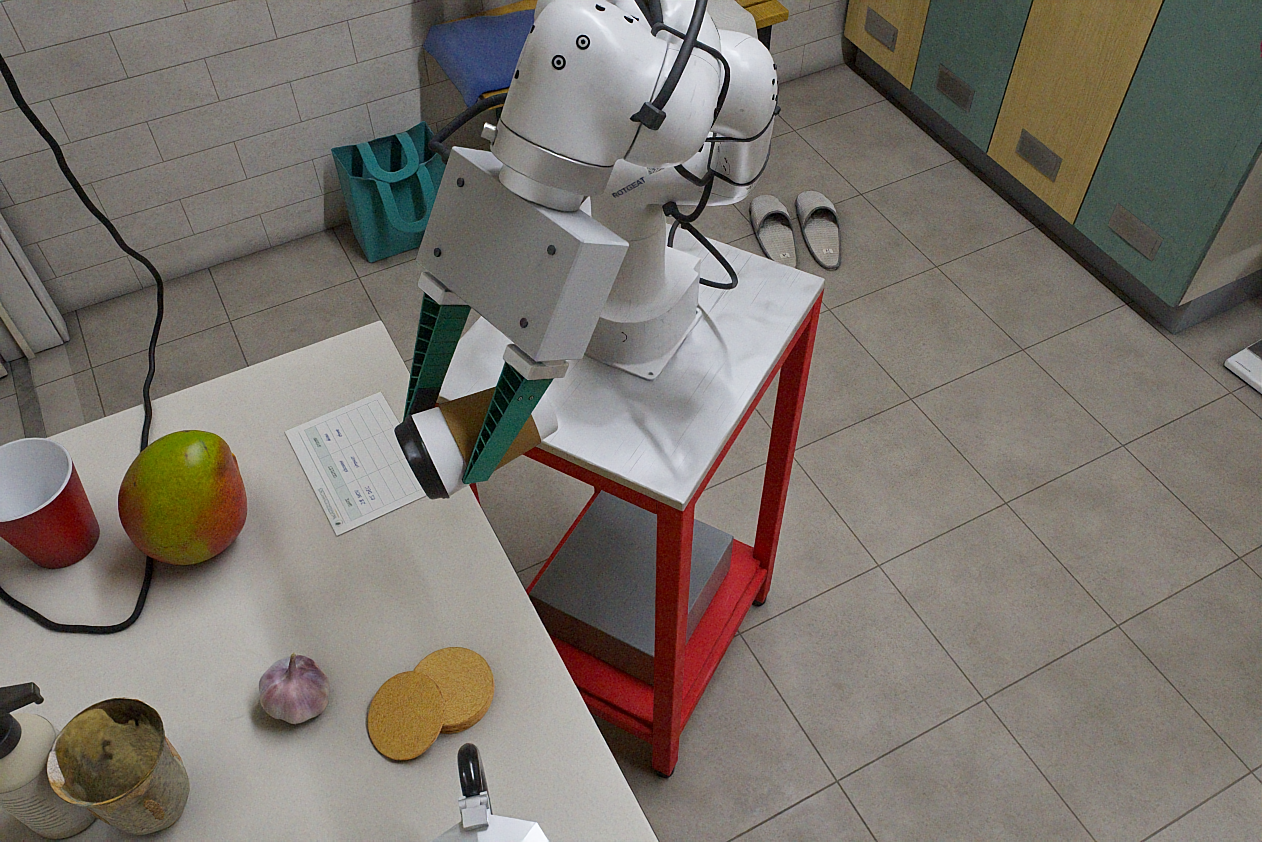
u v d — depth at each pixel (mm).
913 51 2672
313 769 865
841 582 1951
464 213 705
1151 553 1985
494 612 954
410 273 2479
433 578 977
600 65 619
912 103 2846
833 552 1991
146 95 2148
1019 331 2348
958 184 2671
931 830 1668
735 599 1759
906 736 1765
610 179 1061
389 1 2252
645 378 1222
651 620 1622
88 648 934
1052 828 1669
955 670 1839
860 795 1704
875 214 2600
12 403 2236
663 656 1401
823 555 1987
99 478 1051
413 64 2381
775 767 1733
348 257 2515
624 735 1769
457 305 750
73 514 949
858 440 2159
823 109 2875
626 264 1141
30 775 756
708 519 2040
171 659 927
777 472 1607
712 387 1217
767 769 1731
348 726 887
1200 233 2104
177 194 2330
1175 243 2168
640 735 1644
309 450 1070
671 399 1207
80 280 2364
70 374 2287
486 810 672
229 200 2400
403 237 2491
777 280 1328
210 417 1100
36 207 2202
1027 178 2478
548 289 660
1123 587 1940
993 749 1750
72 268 2335
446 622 948
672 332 1225
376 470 1053
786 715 1789
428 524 1014
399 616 952
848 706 1799
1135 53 2085
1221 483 2085
